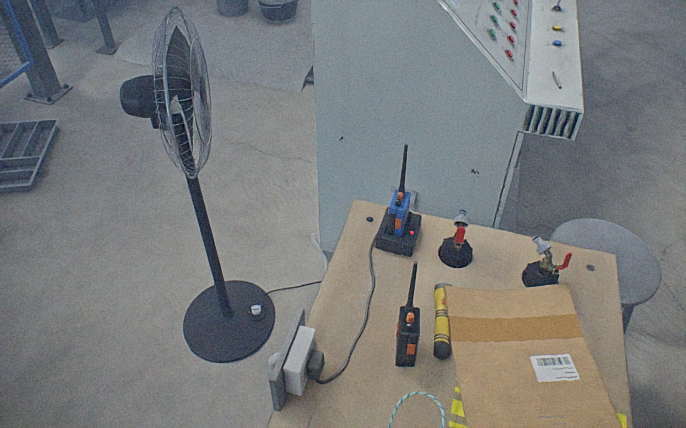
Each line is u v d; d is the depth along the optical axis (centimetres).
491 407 95.6
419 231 126.7
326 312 110.6
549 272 114.9
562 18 184.1
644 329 196.1
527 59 164.0
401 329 95.4
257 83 313.3
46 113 292.7
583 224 154.6
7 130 280.2
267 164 262.2
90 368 185.1
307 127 283.6
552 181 253.3
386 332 107.2
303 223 234.0
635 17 374.5
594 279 116.6
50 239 227.4
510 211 233.3
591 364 101.2
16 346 191.2
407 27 144.1
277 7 353.1
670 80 316.4
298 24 367.1
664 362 186.7
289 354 92.9
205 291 206.3
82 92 307.4
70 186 250.9
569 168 260.0
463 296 110.0
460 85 150.5
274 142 274.5
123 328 196.4
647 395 178.1
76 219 235.7
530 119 150.8
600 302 112.3
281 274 214.1
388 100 160.5
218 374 183.5
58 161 263.8
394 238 119.7
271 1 378.2
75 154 267.7
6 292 207.9
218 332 191.7
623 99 302.2
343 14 147.1
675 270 215.5
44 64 292.8
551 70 159.9
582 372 99.9
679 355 188.6
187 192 248.0
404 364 101.7
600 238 150.7
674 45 346.2
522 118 151.4
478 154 163.4
